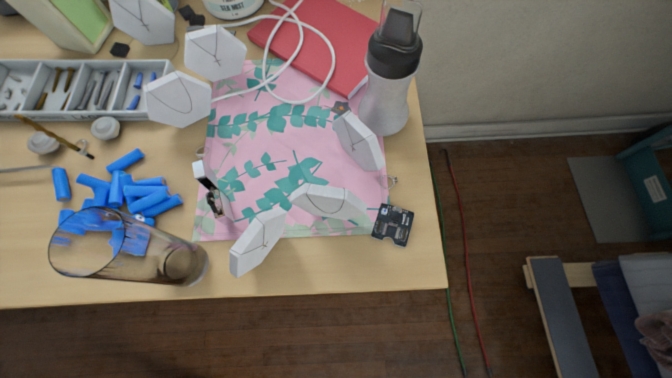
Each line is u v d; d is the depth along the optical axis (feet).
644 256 2.614
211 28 1.345
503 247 3.693
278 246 1.262
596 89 3.442
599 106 3.752
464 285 3.547
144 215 1.283
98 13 1.650
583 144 4.166
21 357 3.408
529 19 2.541
